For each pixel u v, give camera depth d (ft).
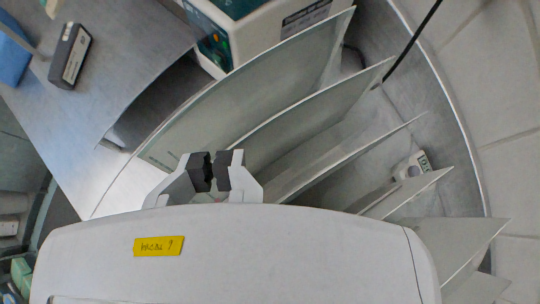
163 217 0.182
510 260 0.441
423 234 0.532
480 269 0.632
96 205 0.842
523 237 0.335
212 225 0.176
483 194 0.413
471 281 0.444
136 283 0.172
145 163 0.751
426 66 0.249
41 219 3.470
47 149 0.639
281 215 0.175
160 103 0.599
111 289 0.173
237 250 0.171
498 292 0.325
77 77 0.353
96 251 0.182
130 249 0.179
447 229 0.433
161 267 0.173
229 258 0.170
